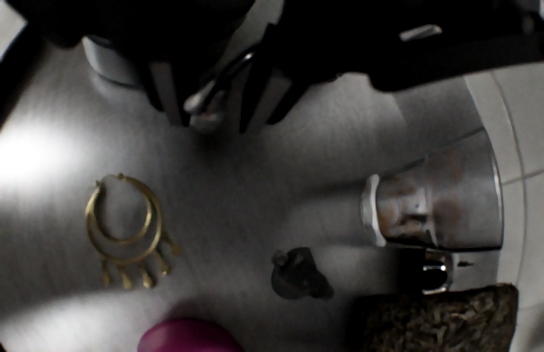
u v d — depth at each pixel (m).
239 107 0.094
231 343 0.050
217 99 0.064
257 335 0.069
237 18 0.063
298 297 0.065
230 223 0.079
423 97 0.181
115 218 0.055
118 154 0.061
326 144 0.120
